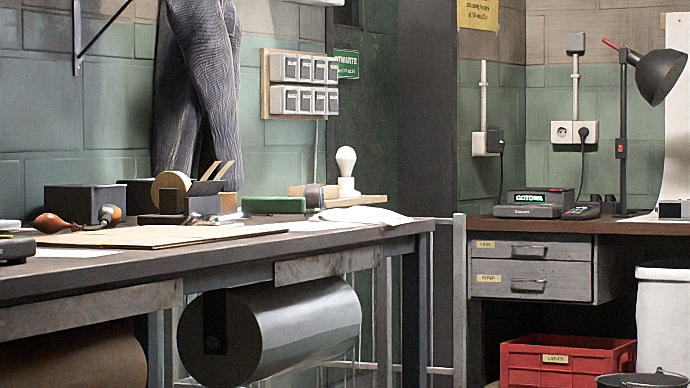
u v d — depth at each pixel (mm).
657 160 5640
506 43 5640
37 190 3084
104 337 2223
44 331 1960
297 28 4115
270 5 3972
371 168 5020
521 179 5819
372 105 5020
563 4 5771
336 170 4780
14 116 3012
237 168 3467
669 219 4975
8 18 2992
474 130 5351
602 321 5752
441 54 5147
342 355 4837
